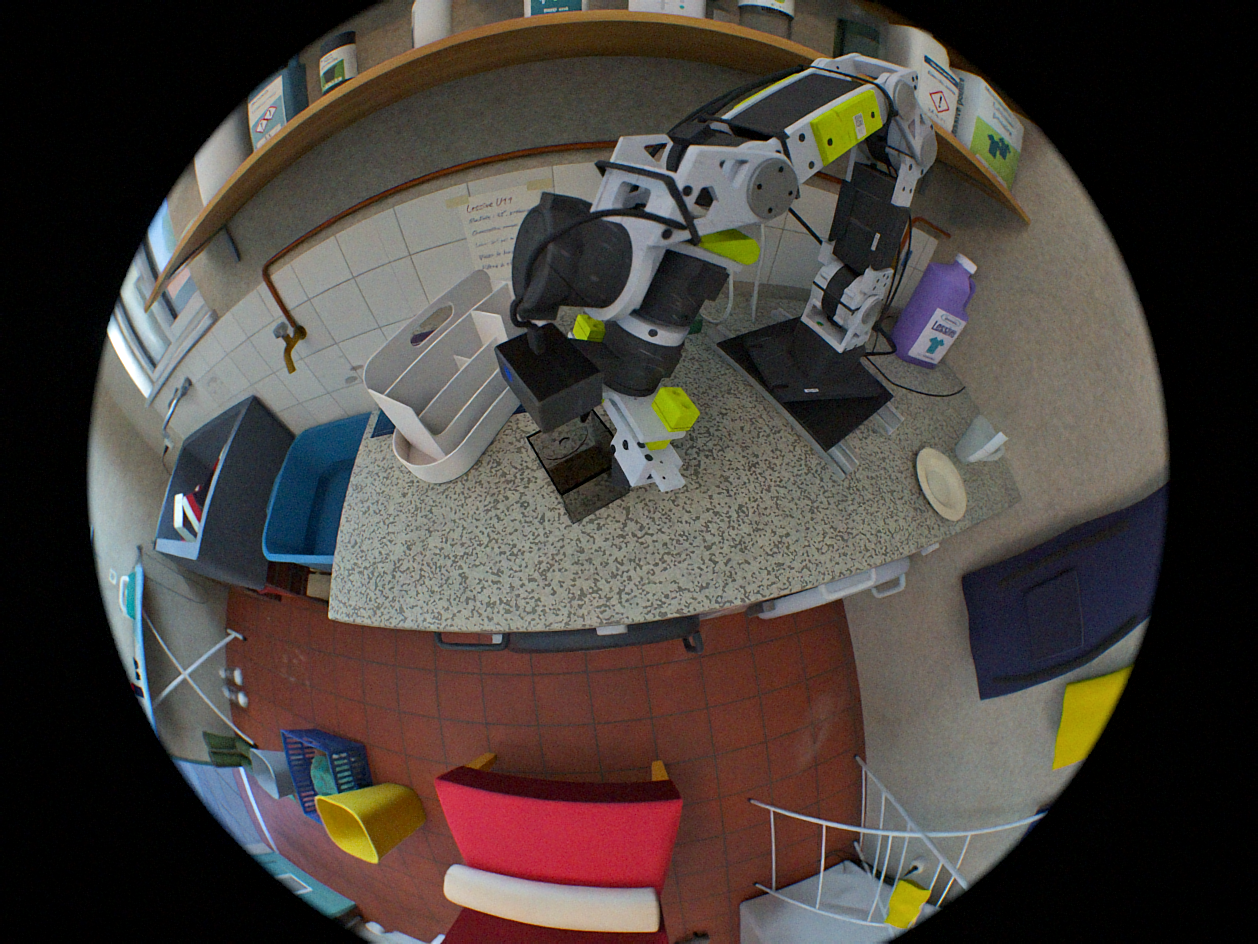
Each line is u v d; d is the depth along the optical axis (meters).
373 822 0.383
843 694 0.942
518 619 0.311
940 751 0.433
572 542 0.354
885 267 0.241
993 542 0.464
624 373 0.241
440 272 0.516
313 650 0.936
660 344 0.221
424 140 0.271
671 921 0.386
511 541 0.353
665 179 0.109
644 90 0.267
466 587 0.325
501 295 0.401
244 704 0.598
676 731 0.923
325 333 0.534
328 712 0.798
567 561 0.343
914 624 0.726
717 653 1.065
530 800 0.523
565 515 0.369
